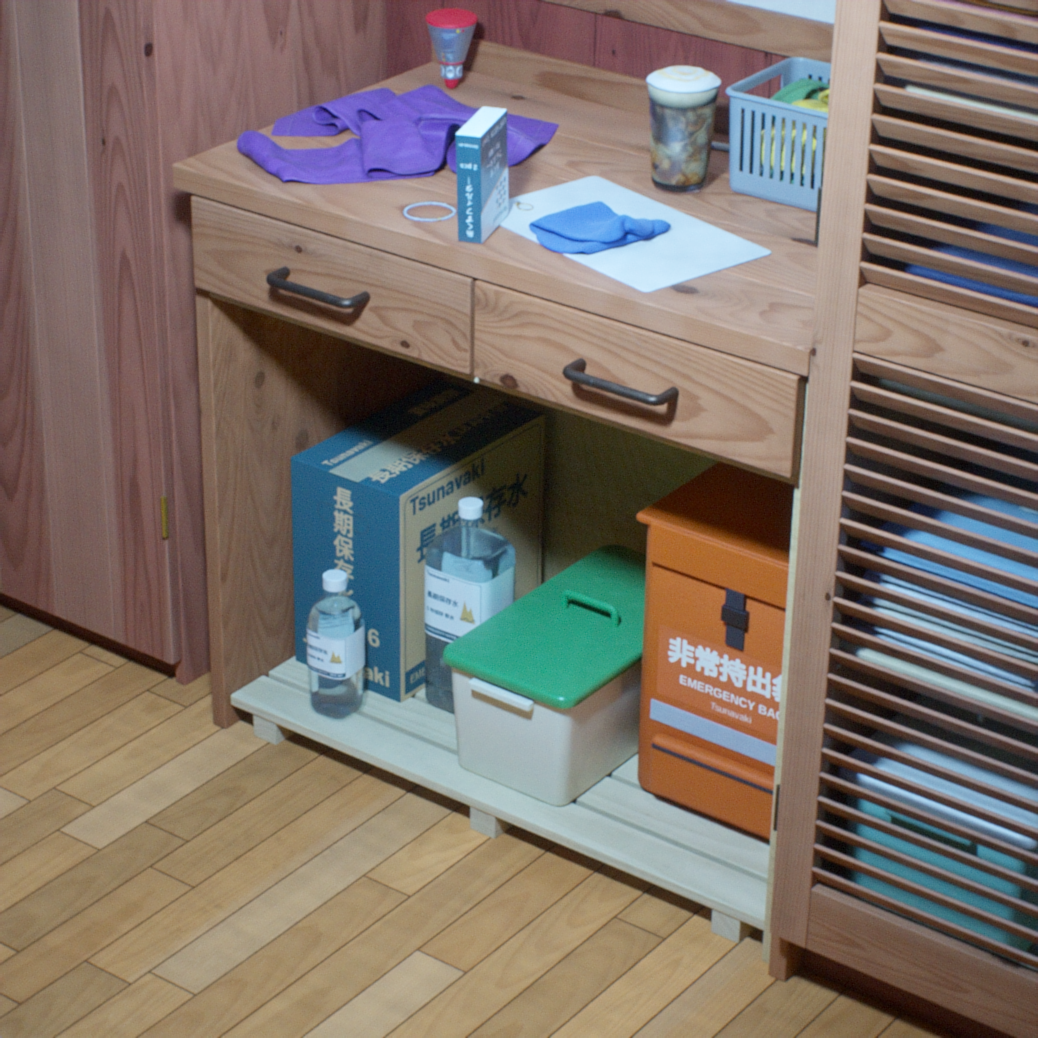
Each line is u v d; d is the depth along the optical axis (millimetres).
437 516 3707
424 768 3623
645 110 3608
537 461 3869
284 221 3354
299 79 3716
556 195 3339
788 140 3279
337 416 3798
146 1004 3257
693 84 3281
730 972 3325
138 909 3425
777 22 3436
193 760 3730
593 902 3449
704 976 3317
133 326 3654
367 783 3684
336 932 3387
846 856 3145
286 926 3397
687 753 3479
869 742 3061
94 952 3345
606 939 3381
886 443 3101
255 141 3430
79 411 3785
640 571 3738
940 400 2903
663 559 3399
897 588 3069
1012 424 2860
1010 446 3300
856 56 2746
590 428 3849
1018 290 2750
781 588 3303
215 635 3739
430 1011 3251
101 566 3880
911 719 3300
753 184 3336
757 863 3438
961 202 2736
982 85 2679
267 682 3812
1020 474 2827
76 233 3655
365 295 3297
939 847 3055
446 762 3636
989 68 2754
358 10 3775
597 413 3154
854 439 2923
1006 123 2679
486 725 3556
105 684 3903
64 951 3346
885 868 3232
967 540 2890
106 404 3745
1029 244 2946
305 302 3372
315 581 3777
